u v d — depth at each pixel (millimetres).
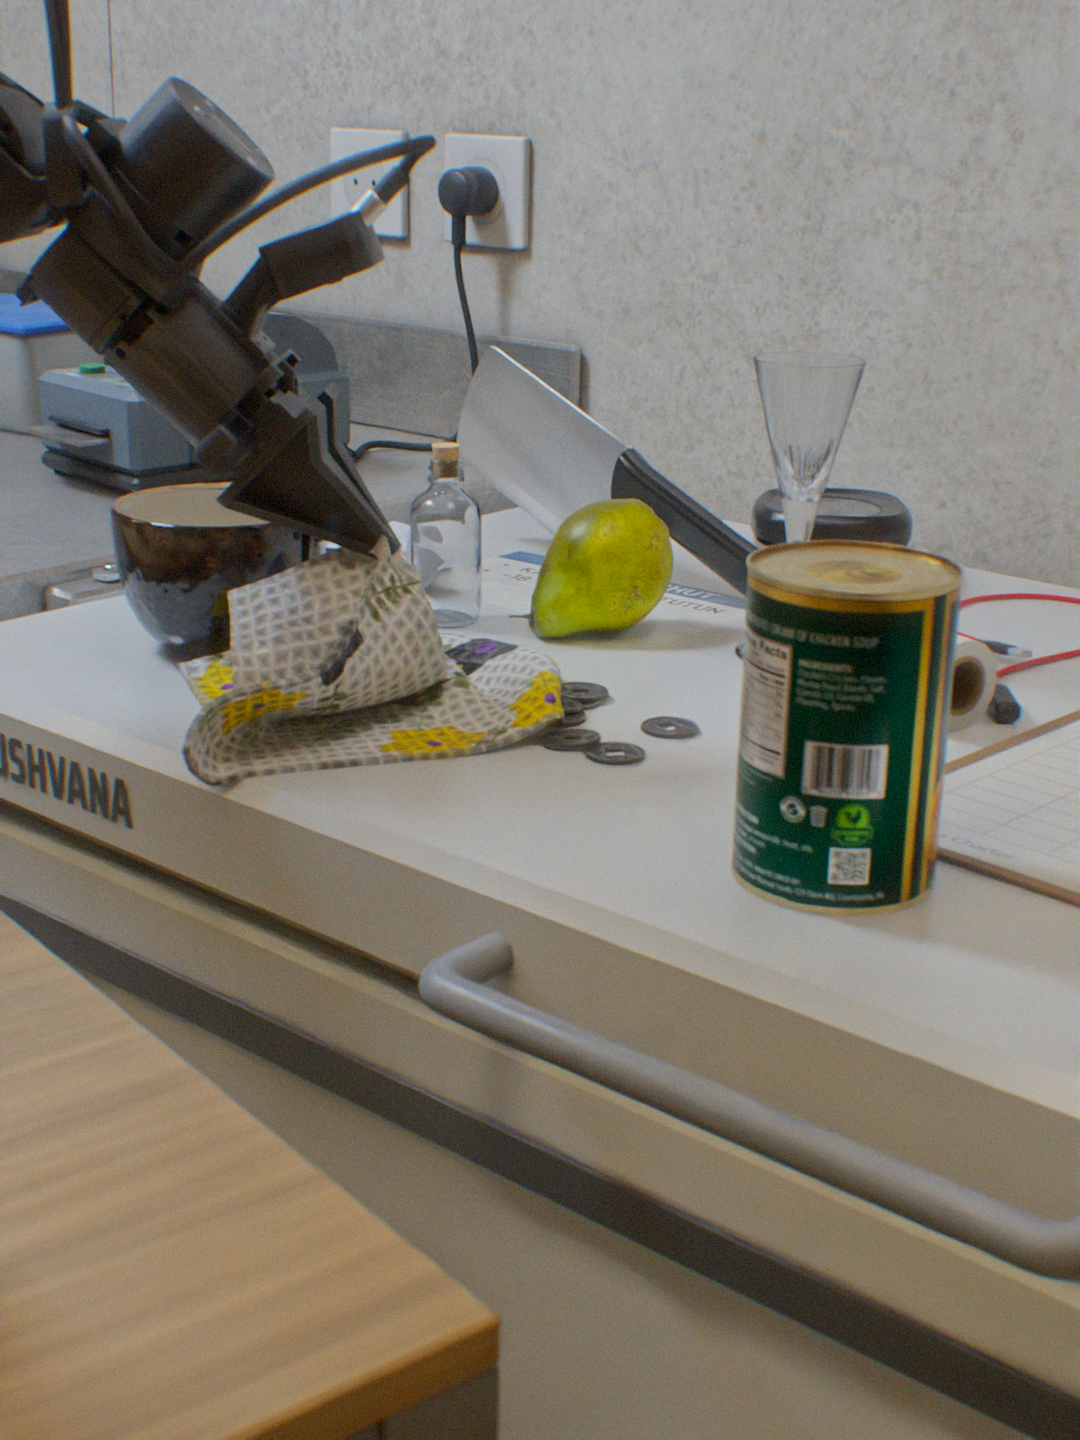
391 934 785
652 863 757
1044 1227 560
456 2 1479
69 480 1385
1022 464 1255
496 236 1493
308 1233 532
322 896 809
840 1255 672
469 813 804
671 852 768
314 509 891
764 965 672
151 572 968
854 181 1289
